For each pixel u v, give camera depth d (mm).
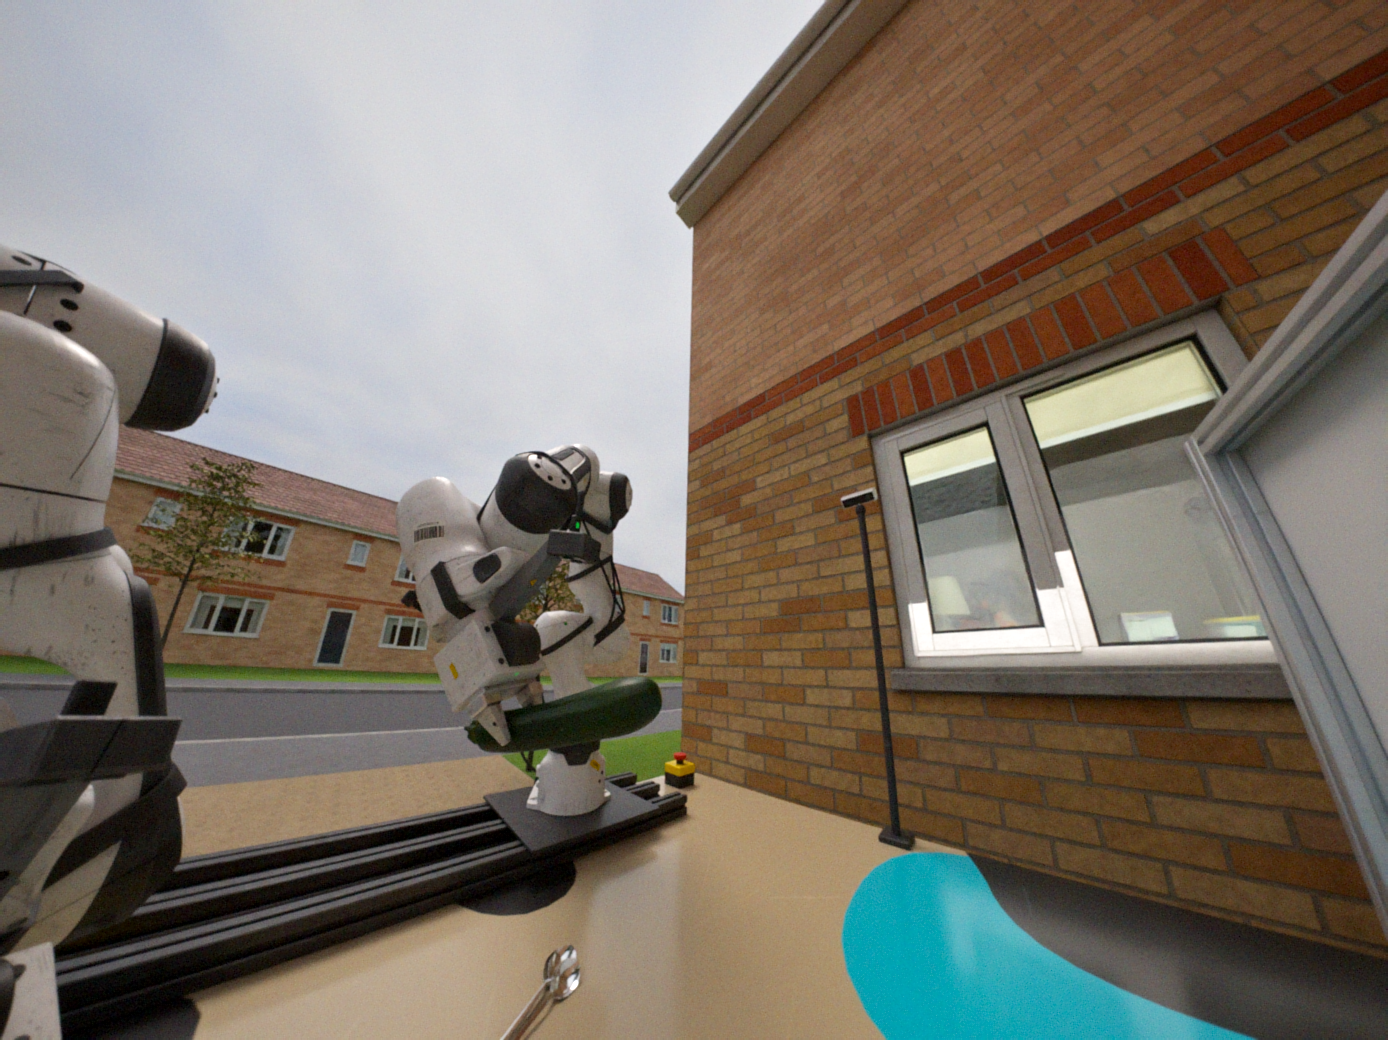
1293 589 397
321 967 329
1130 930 393
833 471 1663
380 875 466
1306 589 389
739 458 2139
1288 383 345
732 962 382
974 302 1351
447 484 402
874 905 477
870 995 336
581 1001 326
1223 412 423
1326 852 583
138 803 216
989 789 1001
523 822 612
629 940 412
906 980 352
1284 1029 259
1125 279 1017
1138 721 818
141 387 255
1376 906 318
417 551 346
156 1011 258
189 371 278
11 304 192
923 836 1090
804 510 1730
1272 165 819
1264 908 617
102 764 126
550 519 406
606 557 855
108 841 201
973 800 1022
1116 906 436
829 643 1487
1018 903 461
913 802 1132
